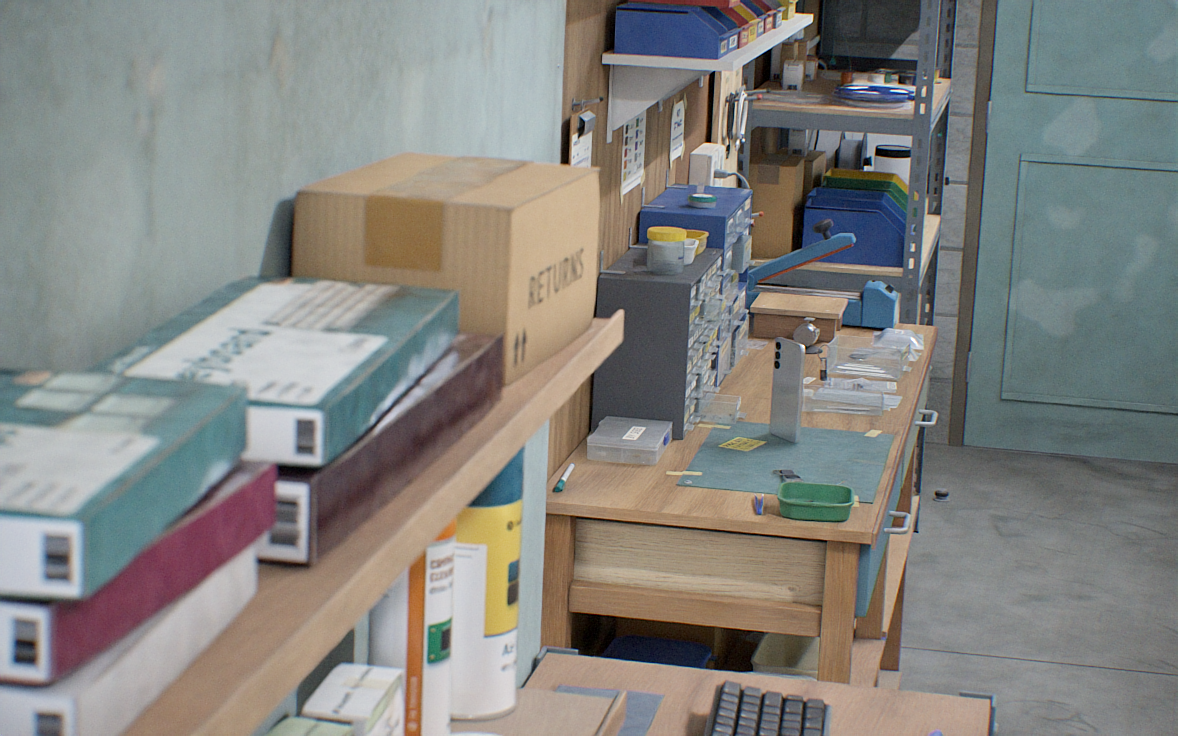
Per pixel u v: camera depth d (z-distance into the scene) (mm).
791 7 4636
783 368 3872
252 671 910
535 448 2239
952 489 6679
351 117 1566
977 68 6914
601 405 3880
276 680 930
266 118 1398
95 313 1169
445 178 1494
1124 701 5055
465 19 1841
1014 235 6988
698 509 3469
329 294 1301
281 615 997
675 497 3527
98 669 836
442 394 1246
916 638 5405
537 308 1463
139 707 875
